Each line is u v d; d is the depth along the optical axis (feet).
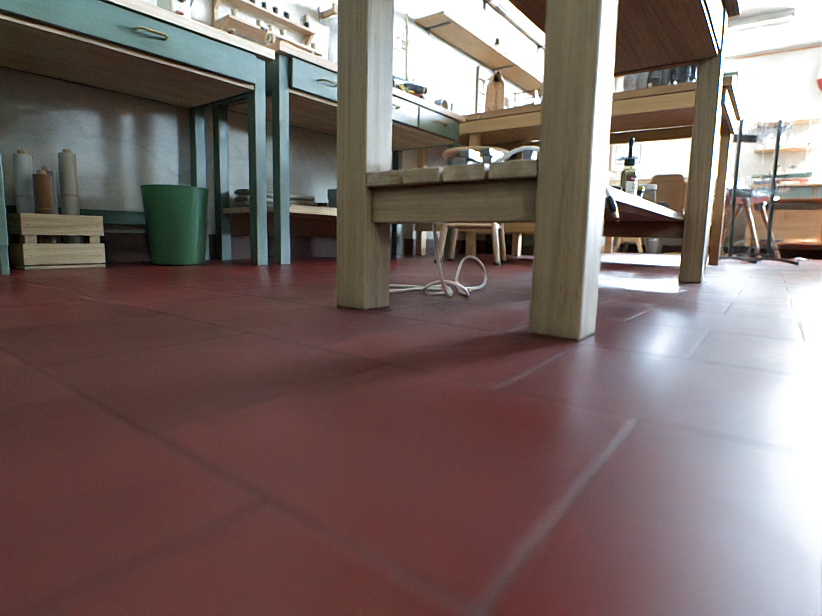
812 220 16.890
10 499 0.620
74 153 5.440
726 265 9.316
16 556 0.510
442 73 10.950
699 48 4.159
